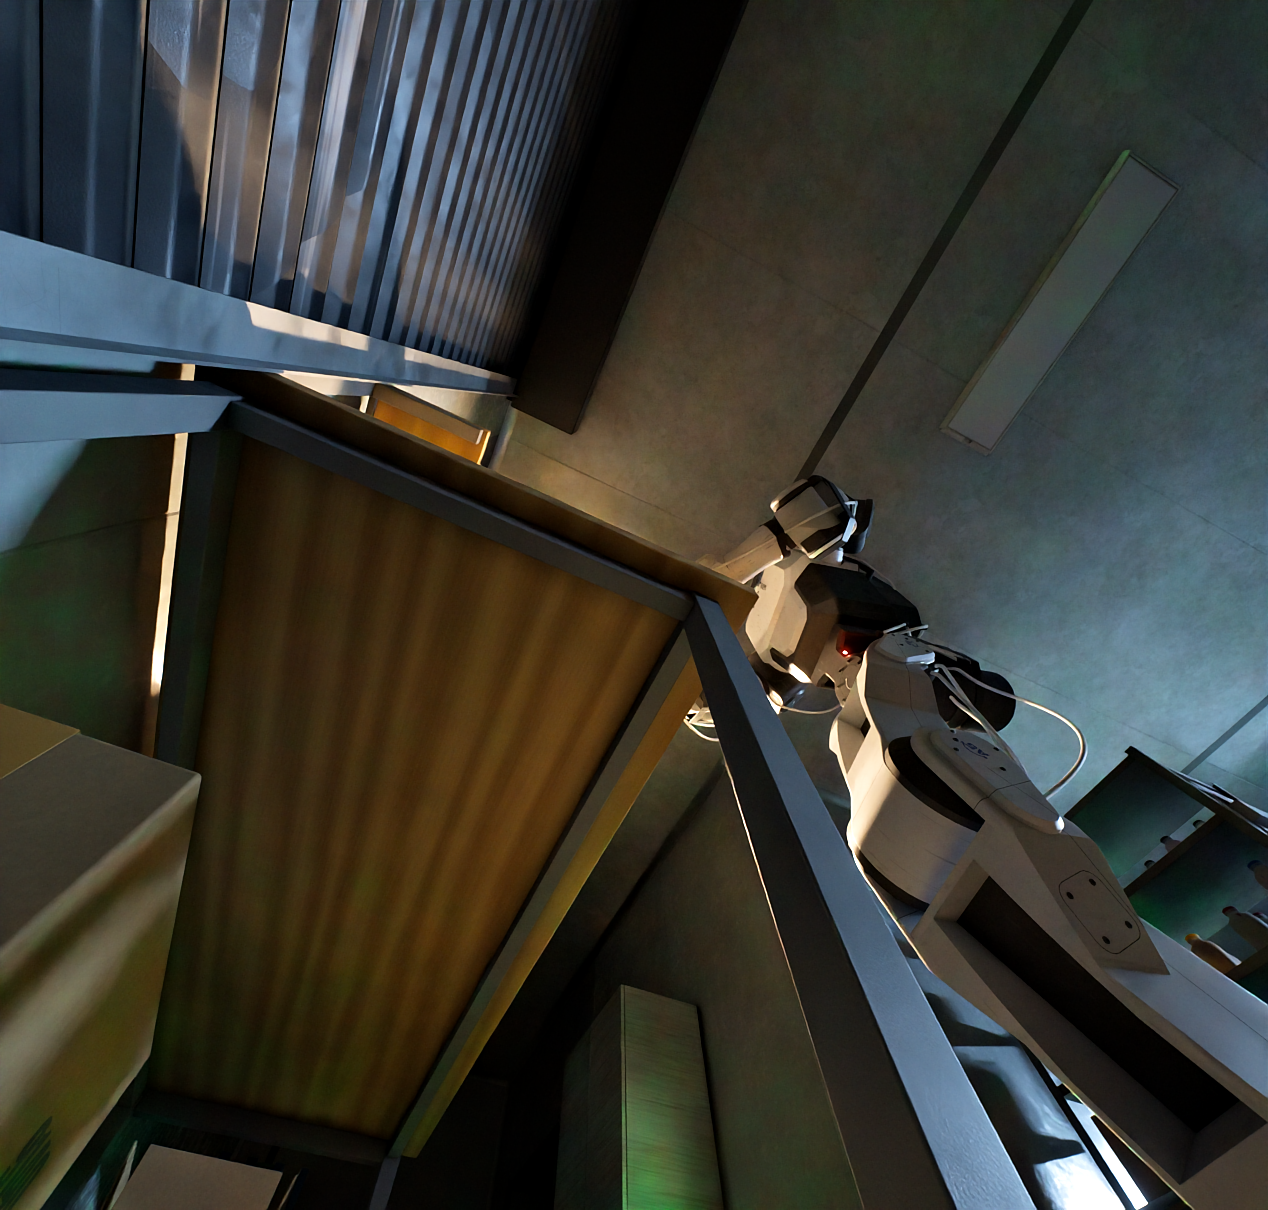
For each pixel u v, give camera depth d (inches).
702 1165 78.65
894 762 21.02
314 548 25.50
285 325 23.71
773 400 96.49
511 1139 166.68
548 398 79.91
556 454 100.61
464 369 51.72
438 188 33.83
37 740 9.22
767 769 13.31
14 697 21.33
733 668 18.74
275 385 22.51
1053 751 129.16
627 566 25.55
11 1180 9.52
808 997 9.16
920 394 95.96
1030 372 93.73
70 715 24.59
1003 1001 16.44
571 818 32.21
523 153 46.49
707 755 130.14
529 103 42.98
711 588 26.27
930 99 79.09
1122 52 76.84
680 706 29.18
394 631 27.34
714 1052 91.73
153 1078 45.13
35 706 22.49
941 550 108.14
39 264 13.59
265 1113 47.45
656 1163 76.44
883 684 28.04
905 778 20.19
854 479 102.30
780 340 92.45
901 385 95.35
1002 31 75.97
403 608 26.80
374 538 25.28
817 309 90.47
